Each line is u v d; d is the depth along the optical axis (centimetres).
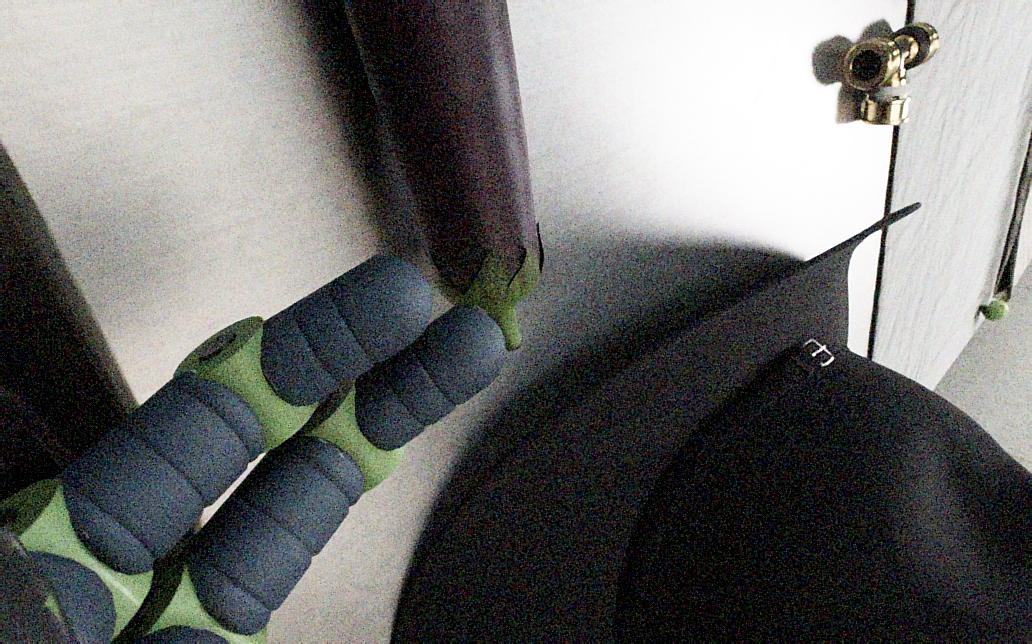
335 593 21.6
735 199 32.9
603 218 26.1
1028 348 84.5
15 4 12.3
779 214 36.8
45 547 6.7
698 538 26.4
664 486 27.6
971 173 61.6
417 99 15.2
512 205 17.0
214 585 8.5
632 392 24.6
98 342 14.8
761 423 28.3
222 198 15.9
